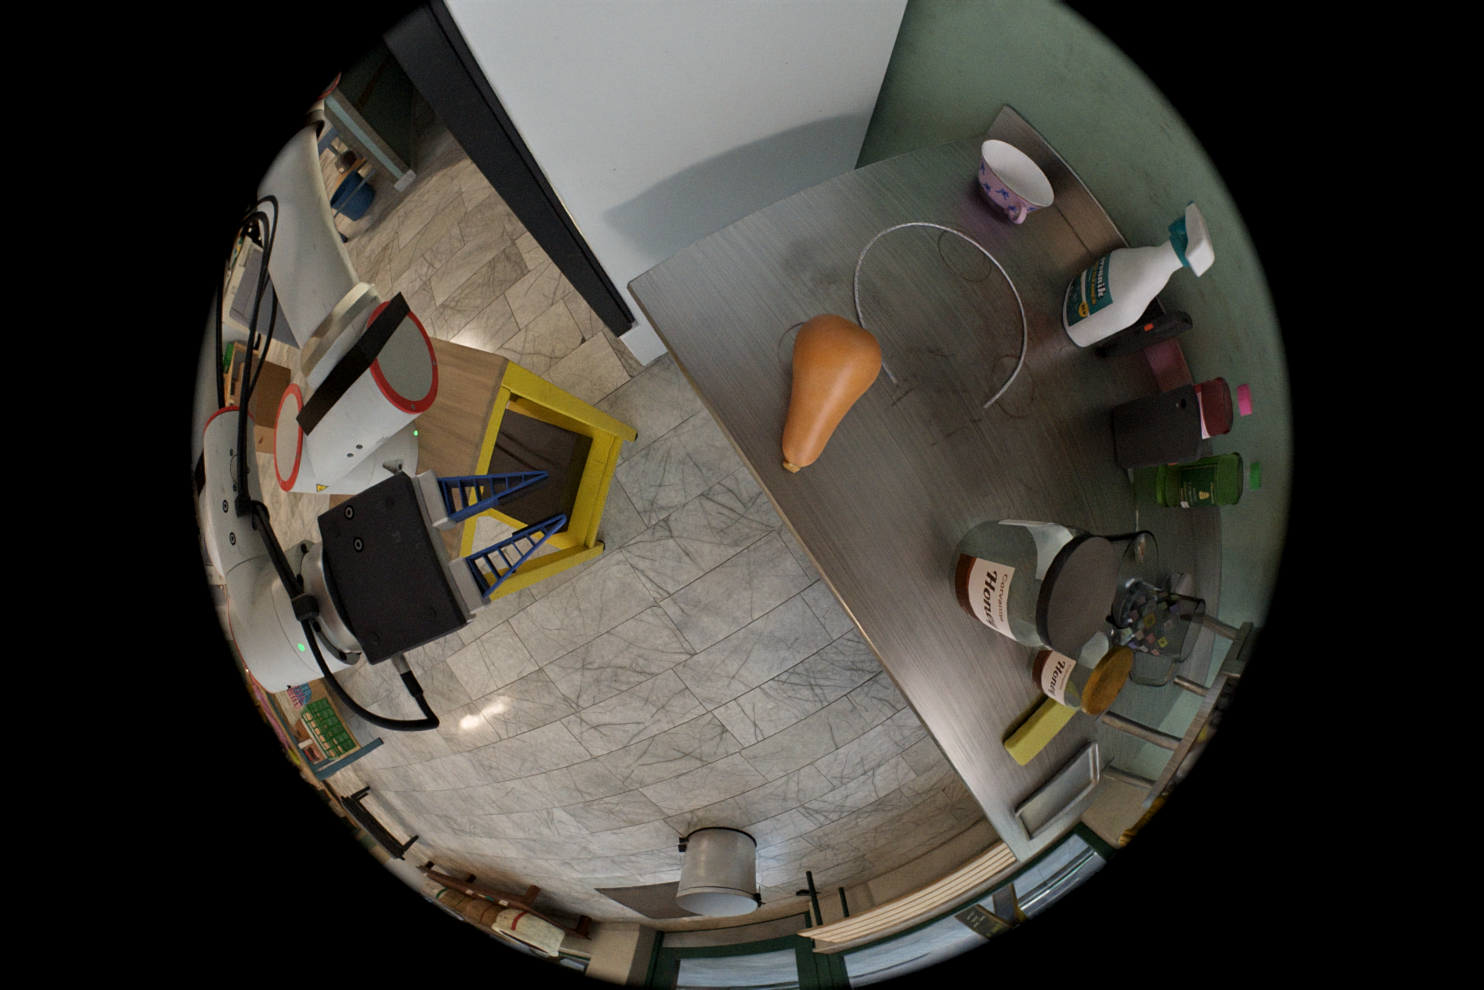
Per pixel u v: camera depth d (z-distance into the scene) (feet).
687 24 0.792
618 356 3.813
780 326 1.195
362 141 2.346
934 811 3.326
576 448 2.964
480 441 1.436
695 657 3.577
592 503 3.212
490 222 3.988
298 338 0.581
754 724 3.508
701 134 1.468
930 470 1.159
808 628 3.597
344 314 0.667
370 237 4.070
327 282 0.591
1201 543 1.036
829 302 1.201
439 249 3.974
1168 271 0.610
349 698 0.317
